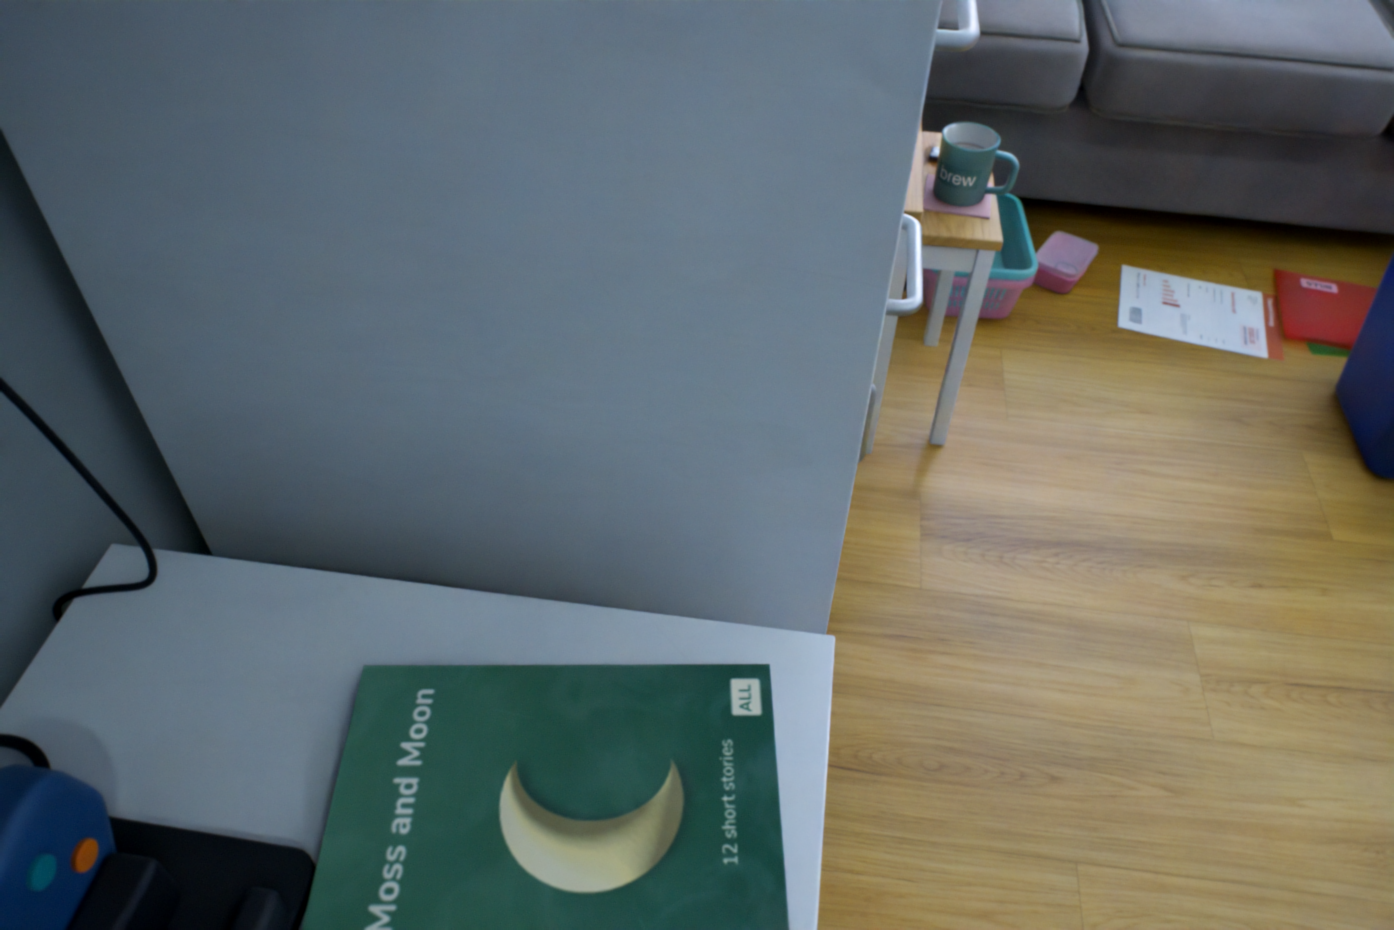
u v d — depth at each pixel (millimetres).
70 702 482
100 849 385
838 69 372
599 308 466
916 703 1382
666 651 509
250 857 421
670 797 442
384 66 396
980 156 1409
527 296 467
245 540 633
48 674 492
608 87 389
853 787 1297
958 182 1442
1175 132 1973
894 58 367
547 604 527
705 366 482
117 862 385
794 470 523
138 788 453
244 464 580
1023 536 1588
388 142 419
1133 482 1671
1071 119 1986
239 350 516
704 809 438
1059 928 1181
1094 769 1320
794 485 531
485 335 487
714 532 566
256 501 603
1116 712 1378
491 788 443
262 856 422
